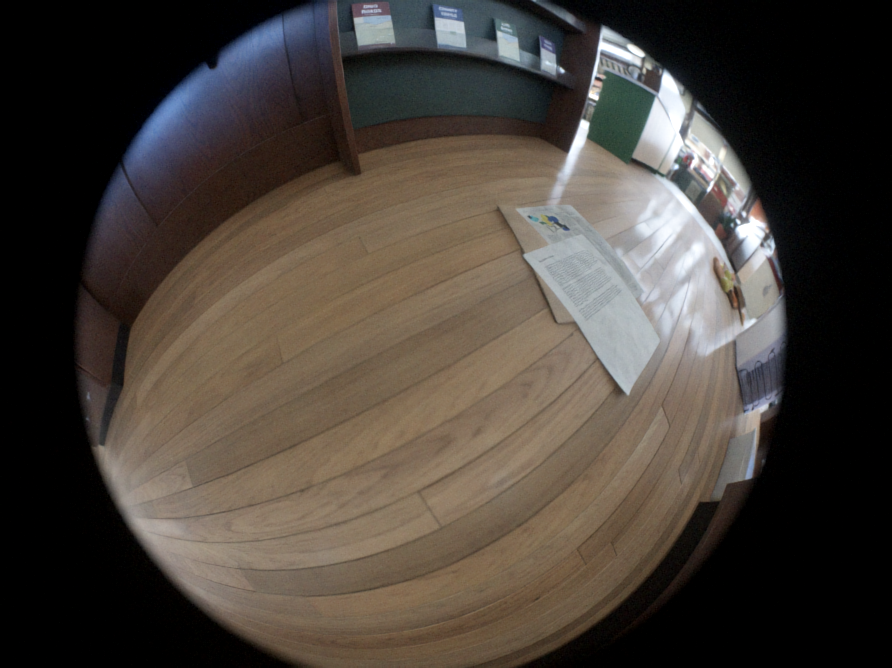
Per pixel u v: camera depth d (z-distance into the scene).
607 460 0.214
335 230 0.376
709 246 0.658
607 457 0.216
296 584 0.130
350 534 0.184
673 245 0.456
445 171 0.473
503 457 0.227
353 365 0.271
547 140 0.710
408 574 0.162
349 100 0.351
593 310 0.304
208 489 0.173
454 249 0.350
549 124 0.626
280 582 0.124
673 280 0.367
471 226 0.377
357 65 0.244
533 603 0.122
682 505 0.133
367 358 0.275
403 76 0.331
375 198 0.417
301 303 0.309
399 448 0.233
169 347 0.272
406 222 0.379
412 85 0.372
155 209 0.189
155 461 0.153
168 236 0.297
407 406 0.252
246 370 0.263
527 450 0.229
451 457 0.229
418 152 0.537
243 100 0.167
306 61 0.164
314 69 0.206
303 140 0.407
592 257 0.355
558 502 0.198
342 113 0.294
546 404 0.252
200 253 0.394
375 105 0.403
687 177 1.352
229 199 0.403
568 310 0.302
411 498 0.209
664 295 0.338
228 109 0.157
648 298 0.329
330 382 0.262
